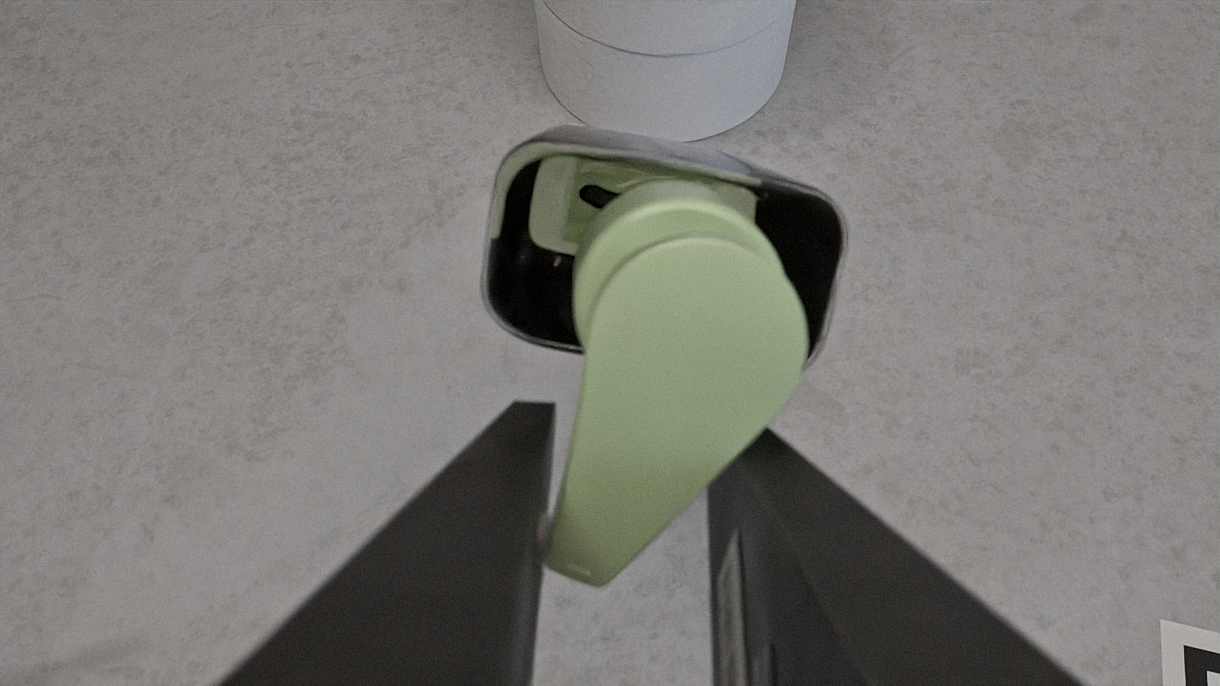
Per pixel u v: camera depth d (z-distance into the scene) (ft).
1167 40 1.857
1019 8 1.906
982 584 1.317
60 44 1.862
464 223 1.639
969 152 1.716
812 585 0.262
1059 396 1.465
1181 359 1.497
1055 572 1.326
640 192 0.467
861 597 0.257
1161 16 1.891
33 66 1.832
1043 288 1.566
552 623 1.292
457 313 1.546
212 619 1.297
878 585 0.267
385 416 1.452
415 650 0.209
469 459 0.358
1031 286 1.568
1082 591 1.312
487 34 1.876
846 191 1.672
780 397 0.369
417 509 0.299
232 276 1.584
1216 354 1.501
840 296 1.560
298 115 1.768
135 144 1.732
